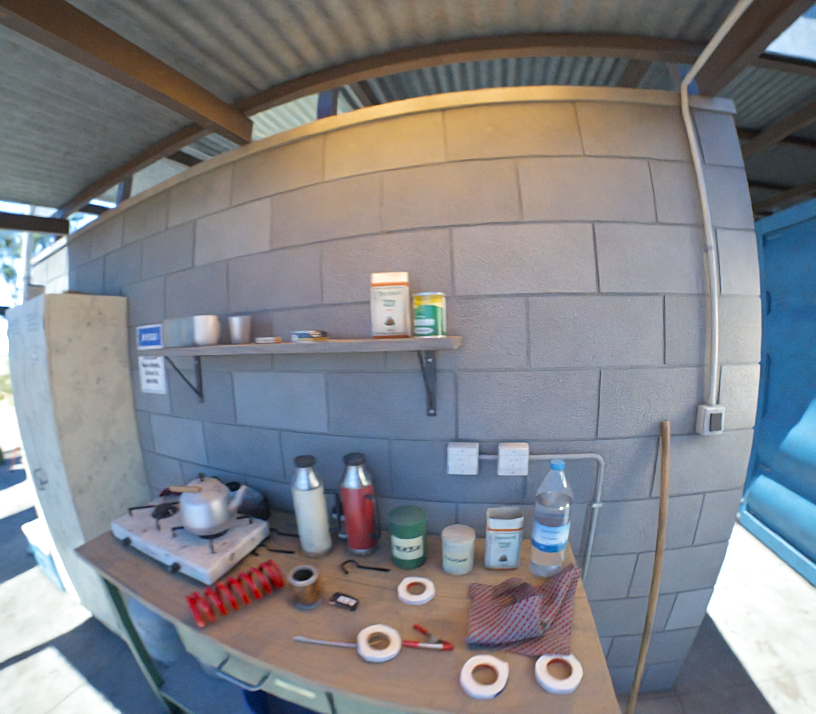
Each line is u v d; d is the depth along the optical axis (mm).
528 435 862
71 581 1033
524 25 661
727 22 386
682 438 756
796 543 1131
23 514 1710
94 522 957
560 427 840
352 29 681
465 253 865
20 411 984
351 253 939
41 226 1182
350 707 458
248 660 465
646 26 575
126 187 1348
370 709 447
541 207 809
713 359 700
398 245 906
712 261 680
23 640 768
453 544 739
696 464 747
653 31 578
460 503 920
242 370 1067
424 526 799
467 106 826
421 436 930
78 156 911
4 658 650
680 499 763
